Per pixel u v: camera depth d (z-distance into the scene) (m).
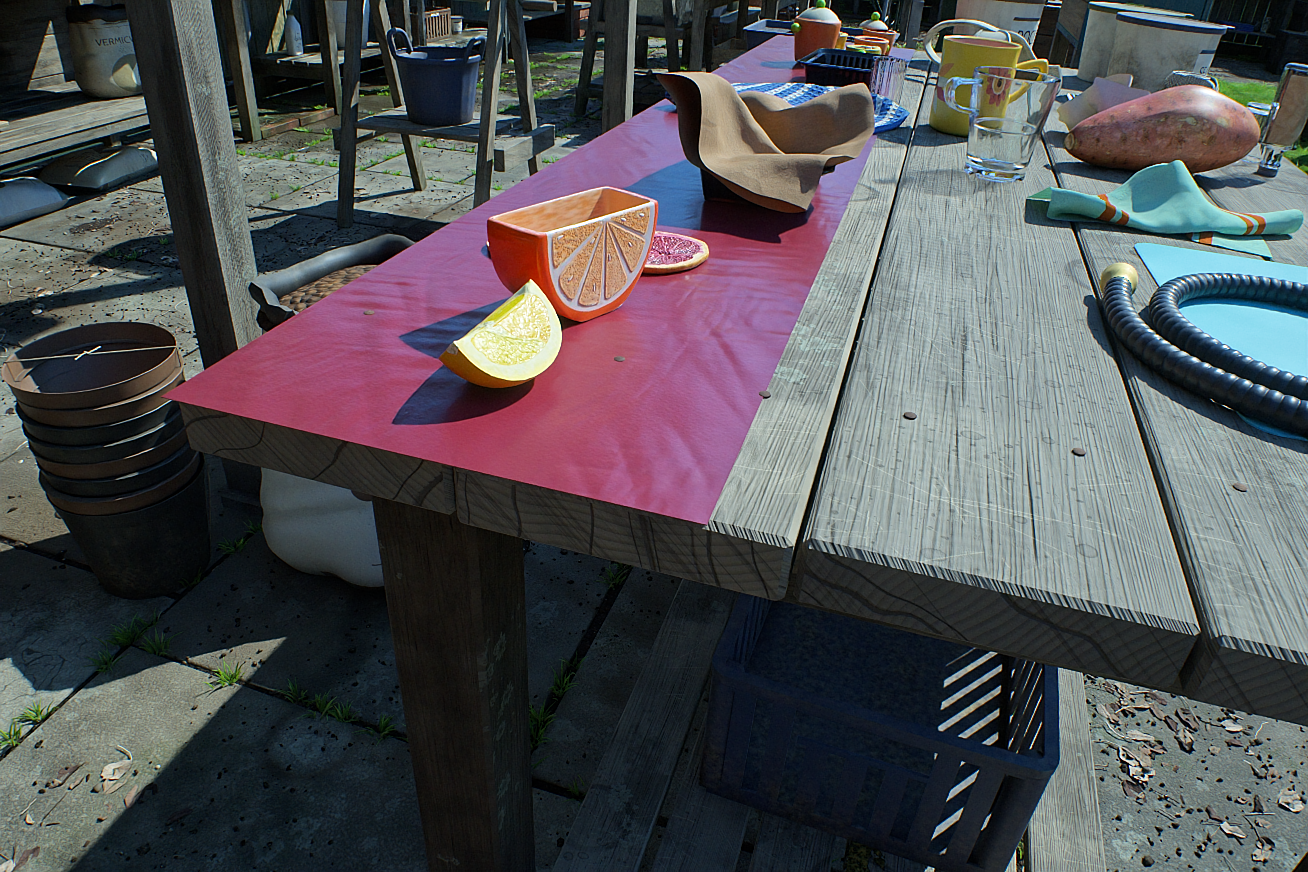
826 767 0.891
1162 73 1.236
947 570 0.334
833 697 0.972
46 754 1.126
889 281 0.590
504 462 0.378
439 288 0.537
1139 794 1.164
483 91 2.670
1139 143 0.872
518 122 2.963
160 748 1.149
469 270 0.564
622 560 0.374
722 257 0.609
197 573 1.433
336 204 3.141
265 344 0.461
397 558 0.542
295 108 4.340
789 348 0.492
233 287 1.390
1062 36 3.355
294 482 1.310
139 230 2.831
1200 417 0.448
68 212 2.960
